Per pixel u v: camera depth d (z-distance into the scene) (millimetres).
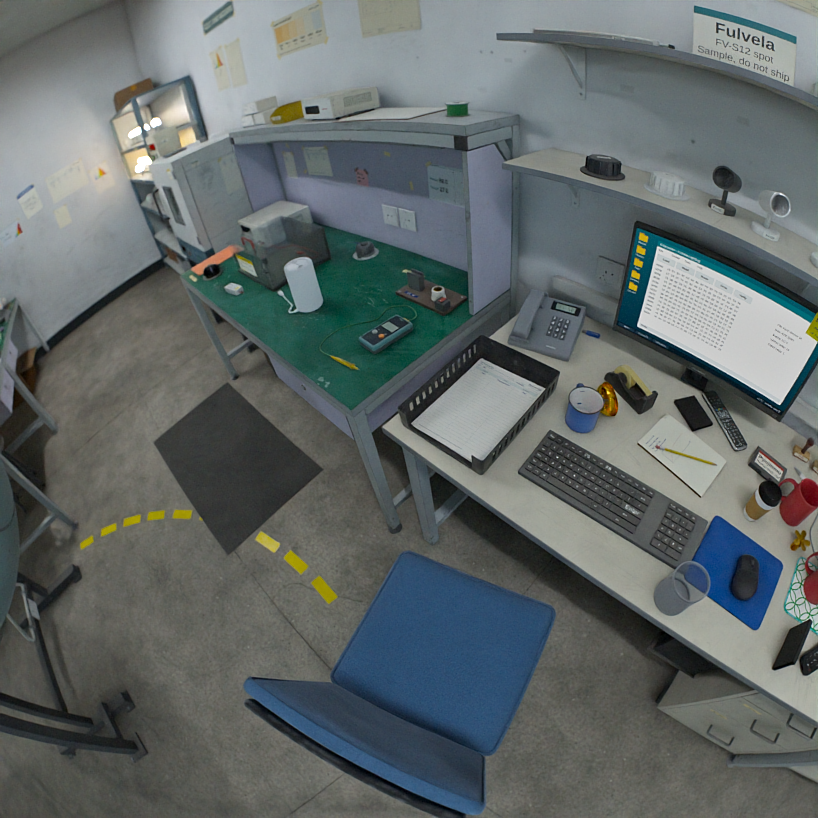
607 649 1233
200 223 1853
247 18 1260
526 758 1019
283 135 1338
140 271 3668
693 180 748
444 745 650
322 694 657
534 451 928
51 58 1573
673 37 521
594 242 1085
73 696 1119
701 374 911
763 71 351
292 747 1093
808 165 493
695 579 643
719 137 624
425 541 1613
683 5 439
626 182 756
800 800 539
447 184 1259
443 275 1473
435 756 537
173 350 2708
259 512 1759
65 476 2009
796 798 557
